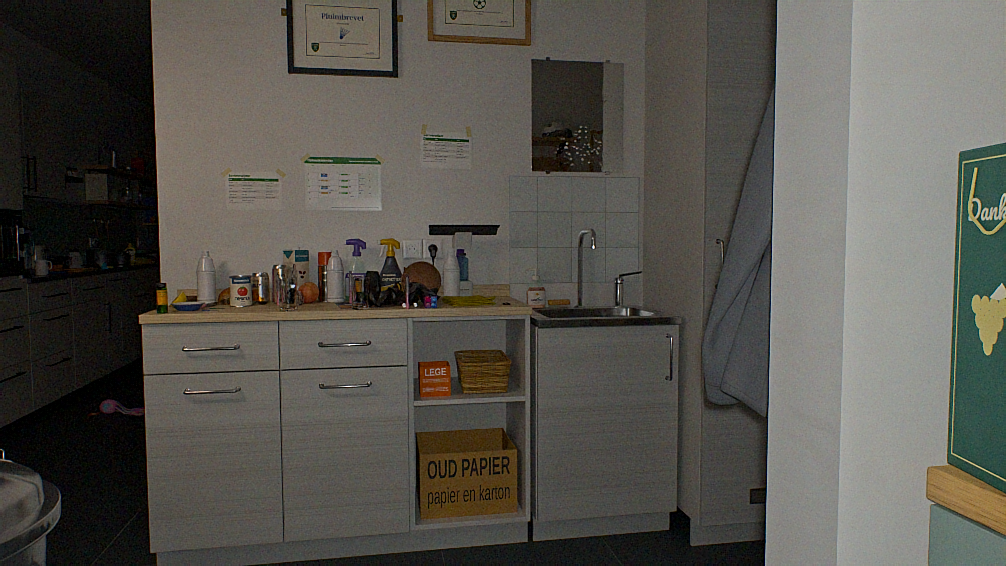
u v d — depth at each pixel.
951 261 0.758
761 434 2.515
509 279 2.896
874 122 0.730
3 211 3.891
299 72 2.676
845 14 0.729
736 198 2.439
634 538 2.635
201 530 2.325
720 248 2.440
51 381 4.428
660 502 2.623
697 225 2.485
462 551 2.531
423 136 2.798
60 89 5.956
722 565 2.417
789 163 0.832
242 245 2.701
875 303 0.744
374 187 2.777
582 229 2.941
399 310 2.381
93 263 5.353
